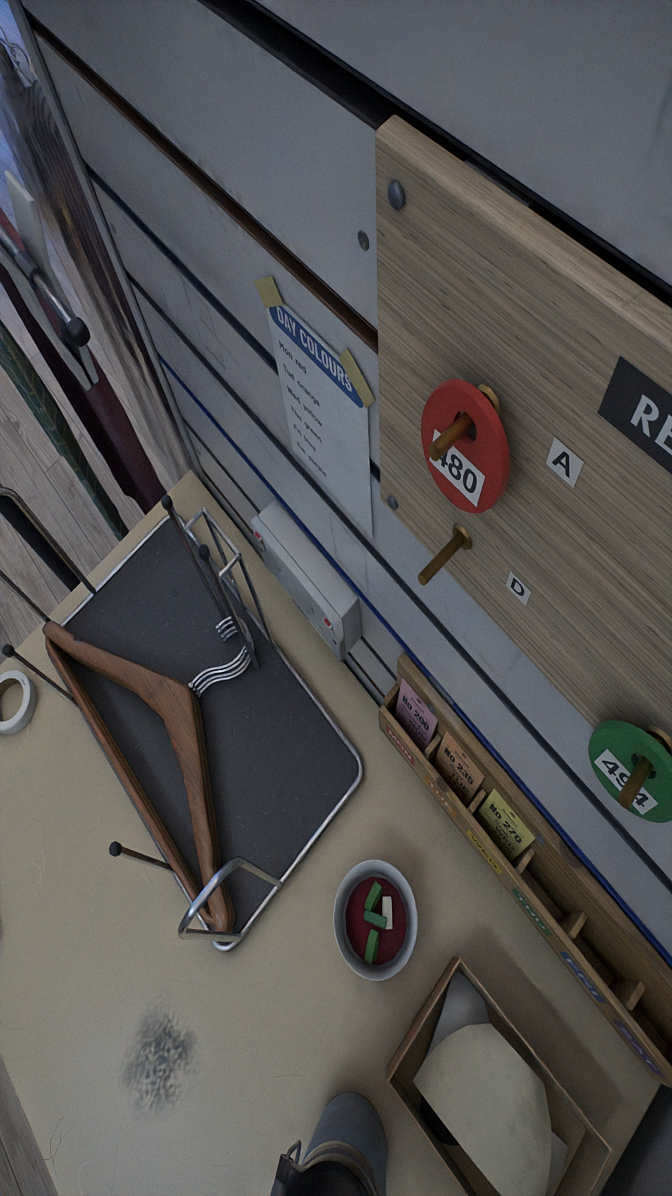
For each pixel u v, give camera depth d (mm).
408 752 631
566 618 291
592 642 284
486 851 589
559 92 170
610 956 546
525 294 201
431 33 193
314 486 539
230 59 287
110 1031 701
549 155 183
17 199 250
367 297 304
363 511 467
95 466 2144
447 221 212
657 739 279
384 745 783
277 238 345
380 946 681
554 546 266
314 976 698
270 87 274
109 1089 680
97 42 396
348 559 571
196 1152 651
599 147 169
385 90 221
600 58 157
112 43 379
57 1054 698
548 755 439
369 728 793
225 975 708
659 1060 504
